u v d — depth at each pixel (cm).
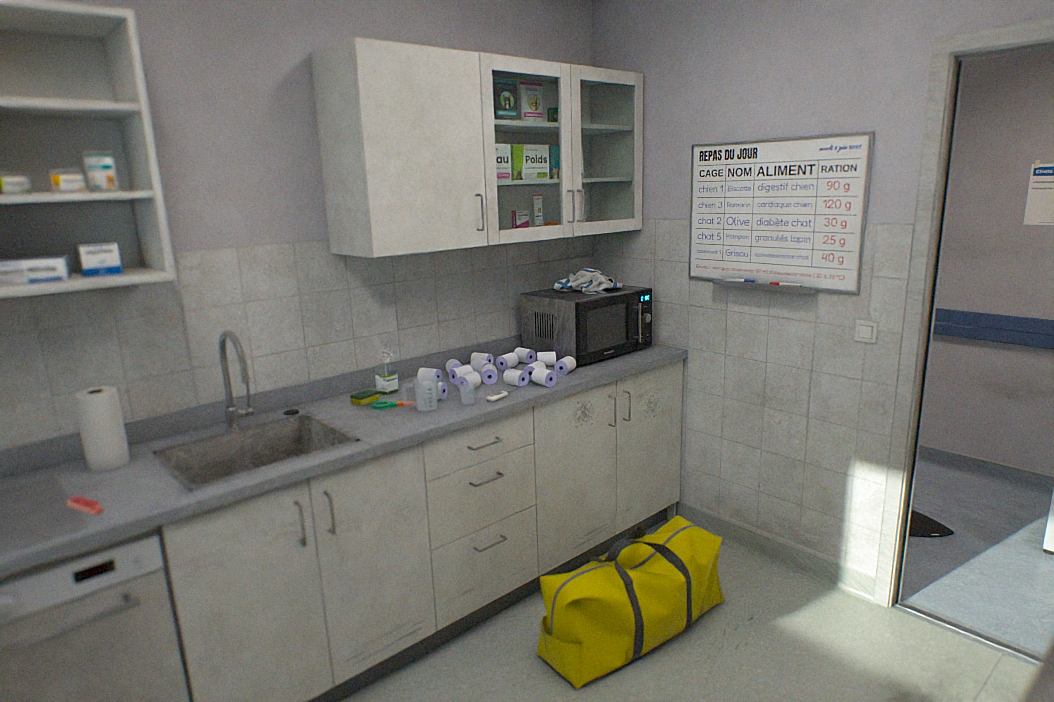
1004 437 364.9
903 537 261.8
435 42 268.4
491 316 309.8
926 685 225.0
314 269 249.5
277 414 242.7
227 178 224.9
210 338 228.9
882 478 258.4
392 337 276.6
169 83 208.9
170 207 214.9
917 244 233.5
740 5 266.1
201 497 178.0
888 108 233.3
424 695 228.5
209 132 218.9
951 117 223.4
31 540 157.5
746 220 280.1
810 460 279.5
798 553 292.4
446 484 234.3
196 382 228.2
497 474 249.7
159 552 174.6
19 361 194.4
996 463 369.9
